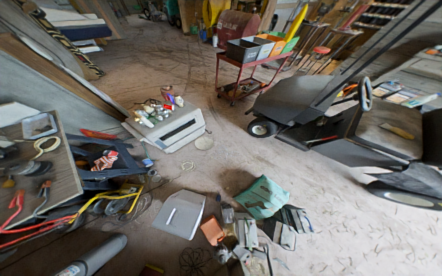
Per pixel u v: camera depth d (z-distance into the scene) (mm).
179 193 946
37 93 834
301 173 1306
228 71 2689
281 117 1017
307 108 817
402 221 1059
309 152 1466
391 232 1011
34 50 702
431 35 1430
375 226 1035
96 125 1310
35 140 634
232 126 1699
